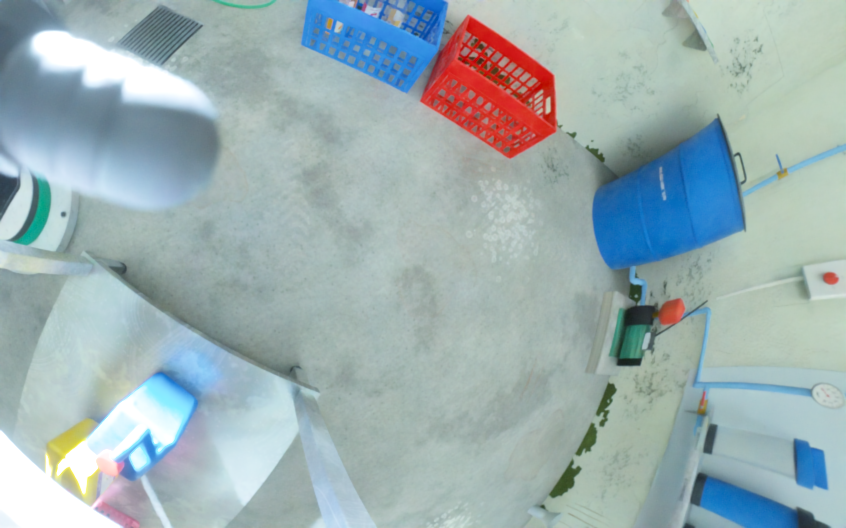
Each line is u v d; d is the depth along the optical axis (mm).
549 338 788
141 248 747
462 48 1202
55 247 642
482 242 930
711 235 360
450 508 415
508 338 781
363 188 949
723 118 436
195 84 1016
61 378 381
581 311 848
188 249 775
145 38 1071
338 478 206
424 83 1202
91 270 529
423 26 1258
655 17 549
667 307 494
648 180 772
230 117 981
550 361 743
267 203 877
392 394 671
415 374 706
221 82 1037
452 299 827
